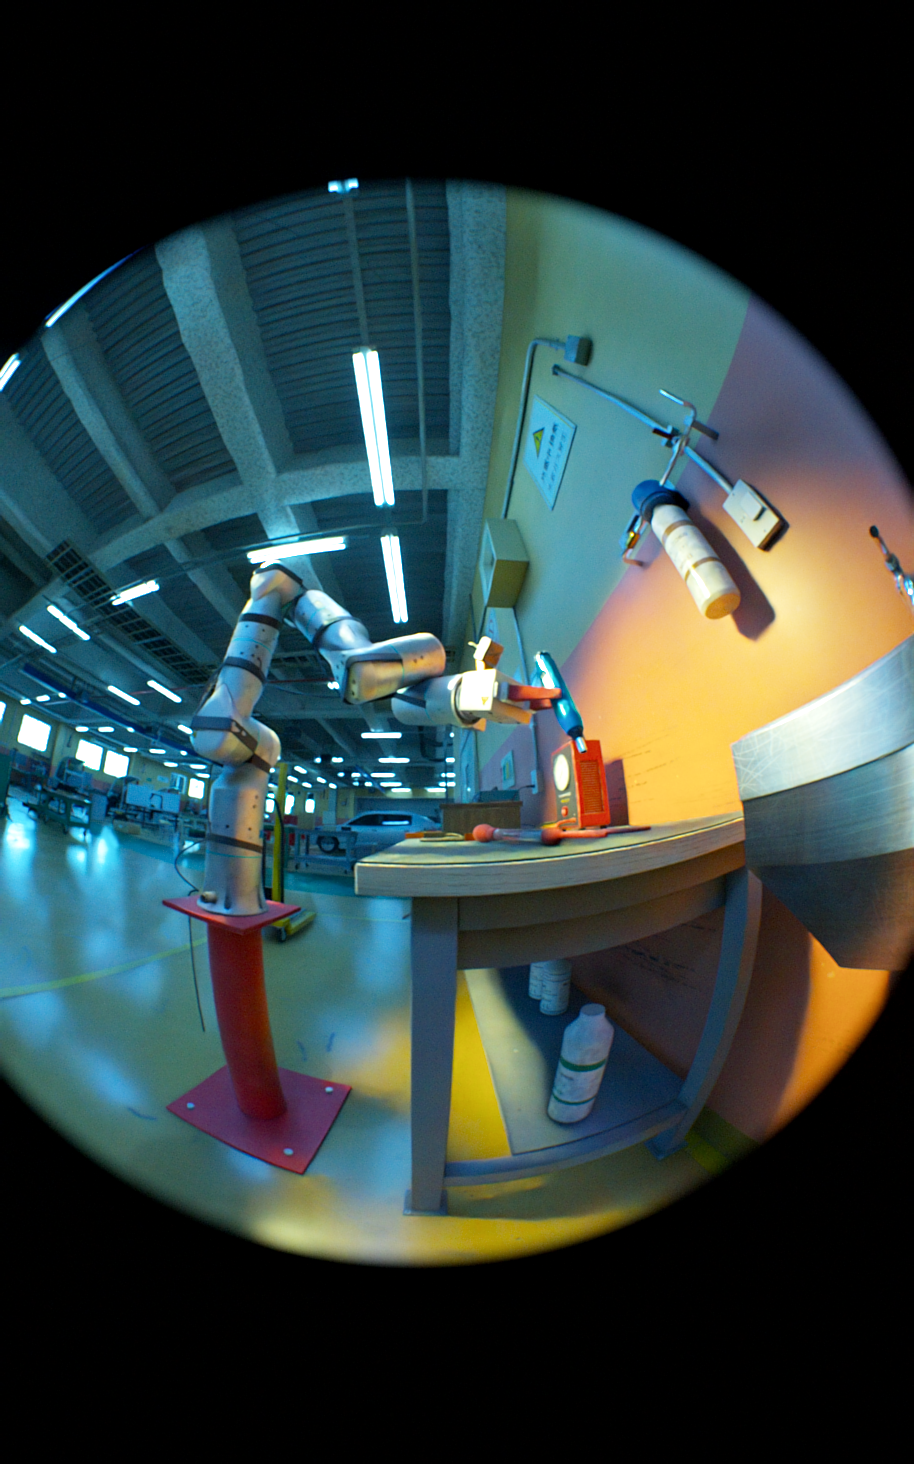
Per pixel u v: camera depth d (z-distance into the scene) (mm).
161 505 2550
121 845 3422
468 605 4158
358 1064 570
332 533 3962
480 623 3171
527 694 428
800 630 220
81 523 2349
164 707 8706
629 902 276
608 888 286
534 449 1153
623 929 306
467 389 1480
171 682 7004
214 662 5144
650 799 664
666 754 611
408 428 2517
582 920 318
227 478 2630
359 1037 727
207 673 5511
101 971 565
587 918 319
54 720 8578
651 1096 169
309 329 1216
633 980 544
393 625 6201
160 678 6618
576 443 778
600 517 786
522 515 1565
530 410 1056
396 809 22756
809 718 87
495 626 2575
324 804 22000
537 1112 241
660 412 344
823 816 69
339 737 11560
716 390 160
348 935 1892
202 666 5297
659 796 628
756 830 126
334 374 1792
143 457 1916
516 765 2041
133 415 1392
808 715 88
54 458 1158
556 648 1324
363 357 904
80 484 1825
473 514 2743
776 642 276
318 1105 351
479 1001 768
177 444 2090
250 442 1769
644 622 674
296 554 3183
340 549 4303
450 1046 225
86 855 2120
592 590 939
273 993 947
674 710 582
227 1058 327
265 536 3853
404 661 560
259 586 629
